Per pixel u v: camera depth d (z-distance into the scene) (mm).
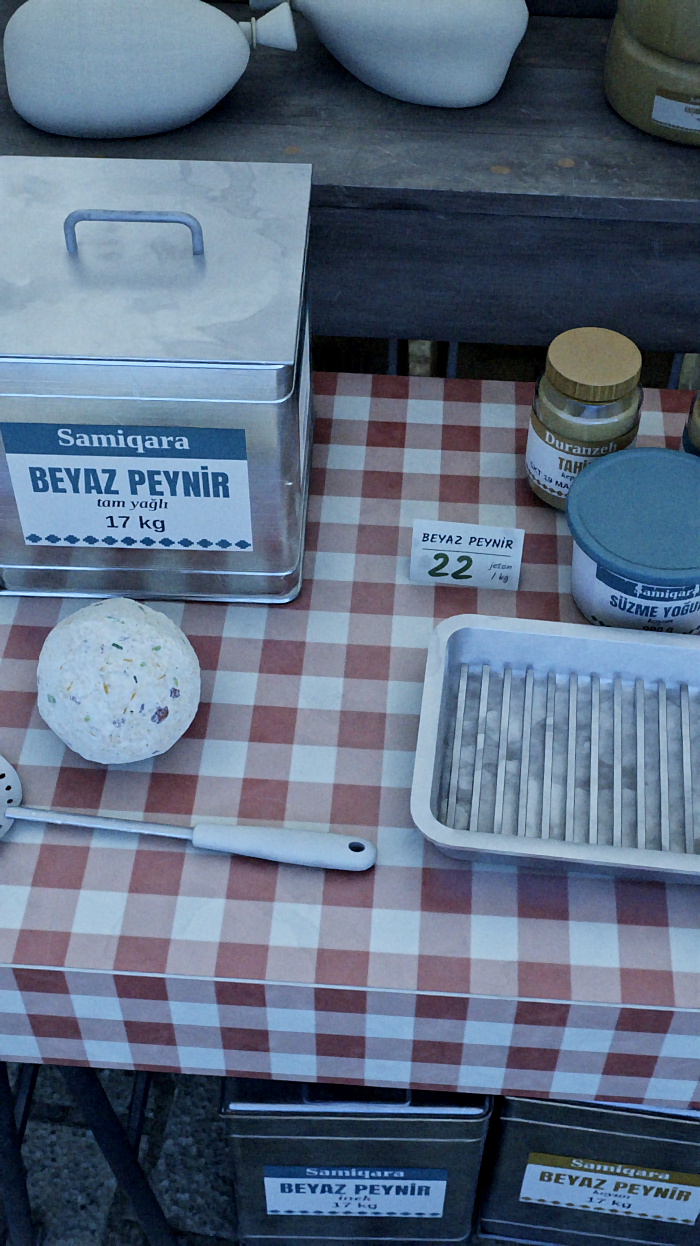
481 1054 990
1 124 1282
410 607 1152
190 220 1034
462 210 1234
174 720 1005
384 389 1328
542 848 953
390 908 973
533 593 1163
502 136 1277
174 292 1024
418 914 971
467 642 1088
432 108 1307
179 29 1223
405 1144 1329
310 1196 1422
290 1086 1303
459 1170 1372
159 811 1023
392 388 1329
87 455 1045
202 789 1035
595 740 1047
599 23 1415
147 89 1229
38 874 988
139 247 1060
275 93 1322
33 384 999
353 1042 990
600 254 1261
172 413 1014
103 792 1033
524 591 1165
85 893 979
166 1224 1474
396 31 1245
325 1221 1471
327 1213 1454
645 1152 1348
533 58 1369
